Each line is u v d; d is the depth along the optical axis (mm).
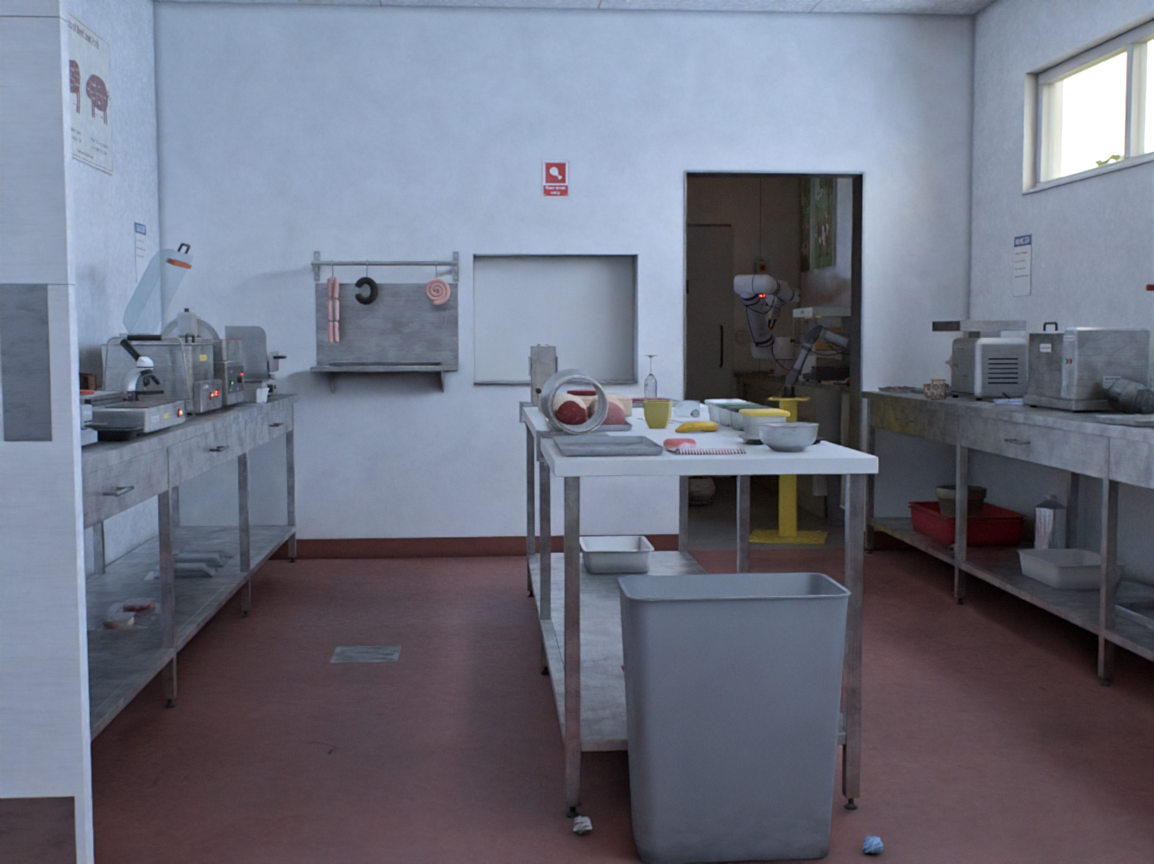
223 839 3146
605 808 3346
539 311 7341
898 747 3837
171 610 4241
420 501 7163
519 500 7203
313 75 6954
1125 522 5547
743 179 11067
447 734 3974
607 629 4496
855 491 3268
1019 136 6606
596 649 4208
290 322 7040
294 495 7003
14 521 2535
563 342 7363
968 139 7242
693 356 11070
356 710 4233
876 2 6910
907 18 7167
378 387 7101
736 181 11064
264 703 4317
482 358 7336
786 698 2959
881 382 7306
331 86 6965
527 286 7325
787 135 7166
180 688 4505
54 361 2518
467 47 7003
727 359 11093
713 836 2986
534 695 4406
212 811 3332
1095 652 4985
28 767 2572
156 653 4169
